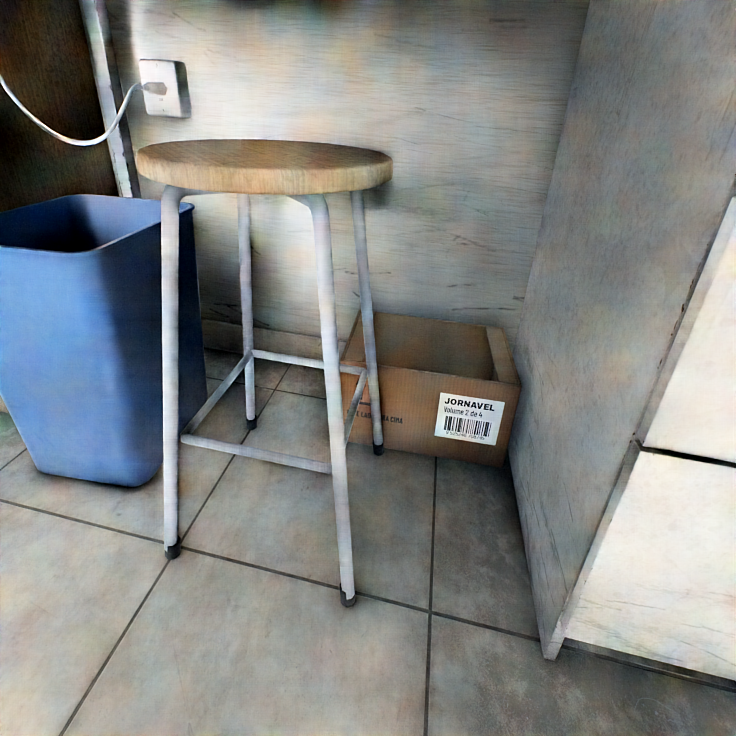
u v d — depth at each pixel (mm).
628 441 369
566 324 565
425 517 681
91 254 517
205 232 972
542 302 695
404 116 783
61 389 616
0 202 708
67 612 531
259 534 640
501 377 725
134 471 685
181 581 572
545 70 709
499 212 818
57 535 621
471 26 705
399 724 452
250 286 673
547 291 673
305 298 988
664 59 381
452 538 651
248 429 840
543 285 701
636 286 386
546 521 557
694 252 306
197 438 537
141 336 640
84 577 570
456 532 660
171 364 490
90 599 546
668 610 418
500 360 774
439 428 770
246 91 825
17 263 525
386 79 765
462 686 485
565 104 722
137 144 919
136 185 903
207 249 990
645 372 354
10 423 821
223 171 347
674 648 438
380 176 418
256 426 845
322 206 397
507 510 701
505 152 772
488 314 908
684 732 458
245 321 703
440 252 875
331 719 453
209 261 1002
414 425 778
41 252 507
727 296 288
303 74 791
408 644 519
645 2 434
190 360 808
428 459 794
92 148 880
